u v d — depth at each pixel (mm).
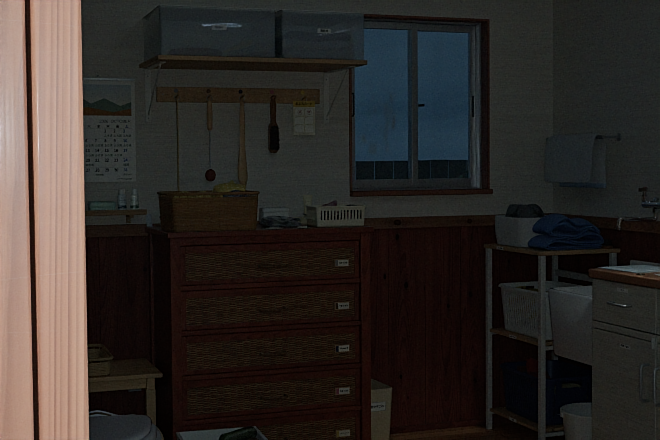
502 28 5136
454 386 5119
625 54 4686
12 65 429
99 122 4510
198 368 4243
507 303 4967
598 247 4731
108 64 4522
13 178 431
